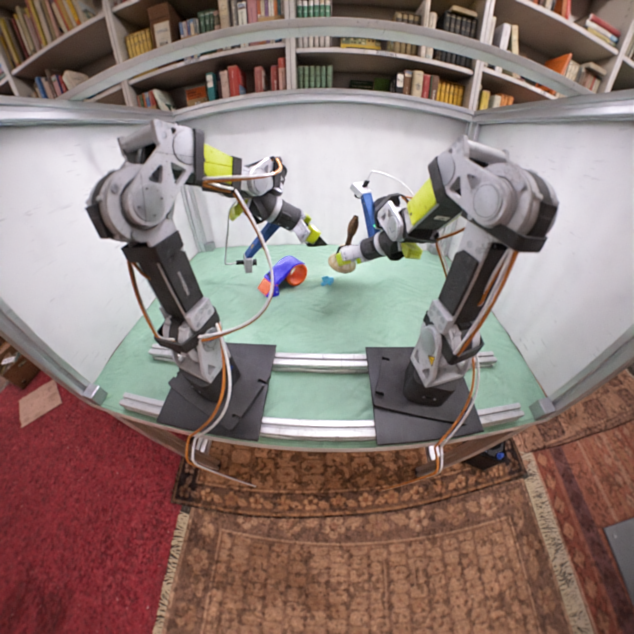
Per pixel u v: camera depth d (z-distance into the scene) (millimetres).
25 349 207
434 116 537
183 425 309
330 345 499
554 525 552
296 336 520
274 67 566
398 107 525
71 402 1049
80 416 988
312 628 413
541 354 386
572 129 228
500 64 190
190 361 325
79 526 535
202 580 513
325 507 808
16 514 449
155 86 603
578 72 386
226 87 598
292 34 199
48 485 619
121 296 487
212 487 844
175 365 444
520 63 171
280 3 390
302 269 676
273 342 505
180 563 548
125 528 600
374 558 623
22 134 158
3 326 172
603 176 199
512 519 637
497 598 405
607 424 851
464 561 552
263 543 672
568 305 315
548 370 362
